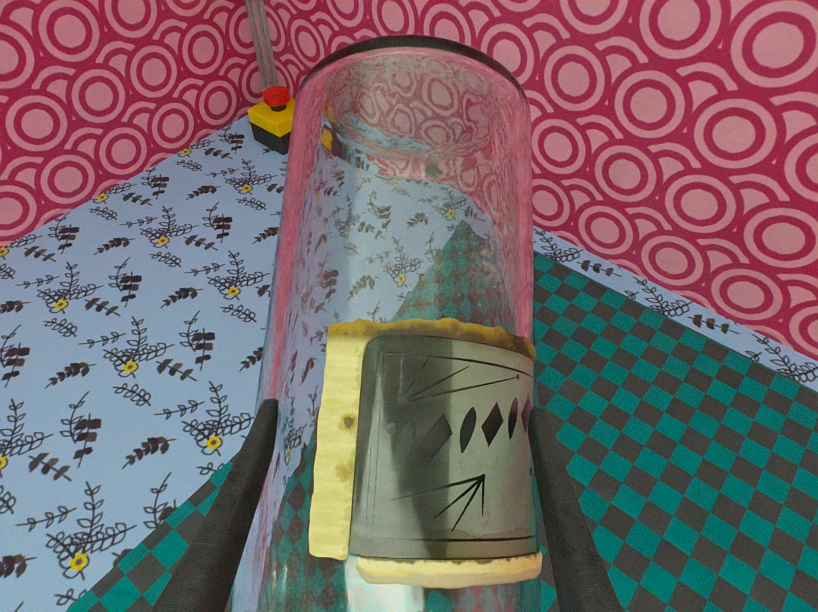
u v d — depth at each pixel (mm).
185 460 552
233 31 860
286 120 847
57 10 667
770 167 537
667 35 526
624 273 712
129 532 508
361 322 117
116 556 495
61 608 469
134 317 669
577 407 587
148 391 603
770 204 557
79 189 790
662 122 576
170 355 633
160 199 810
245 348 639
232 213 790
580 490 530
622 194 655
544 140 680
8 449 561
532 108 664
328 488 108
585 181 677
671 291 692
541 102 652
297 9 817
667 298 685
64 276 713
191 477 541
